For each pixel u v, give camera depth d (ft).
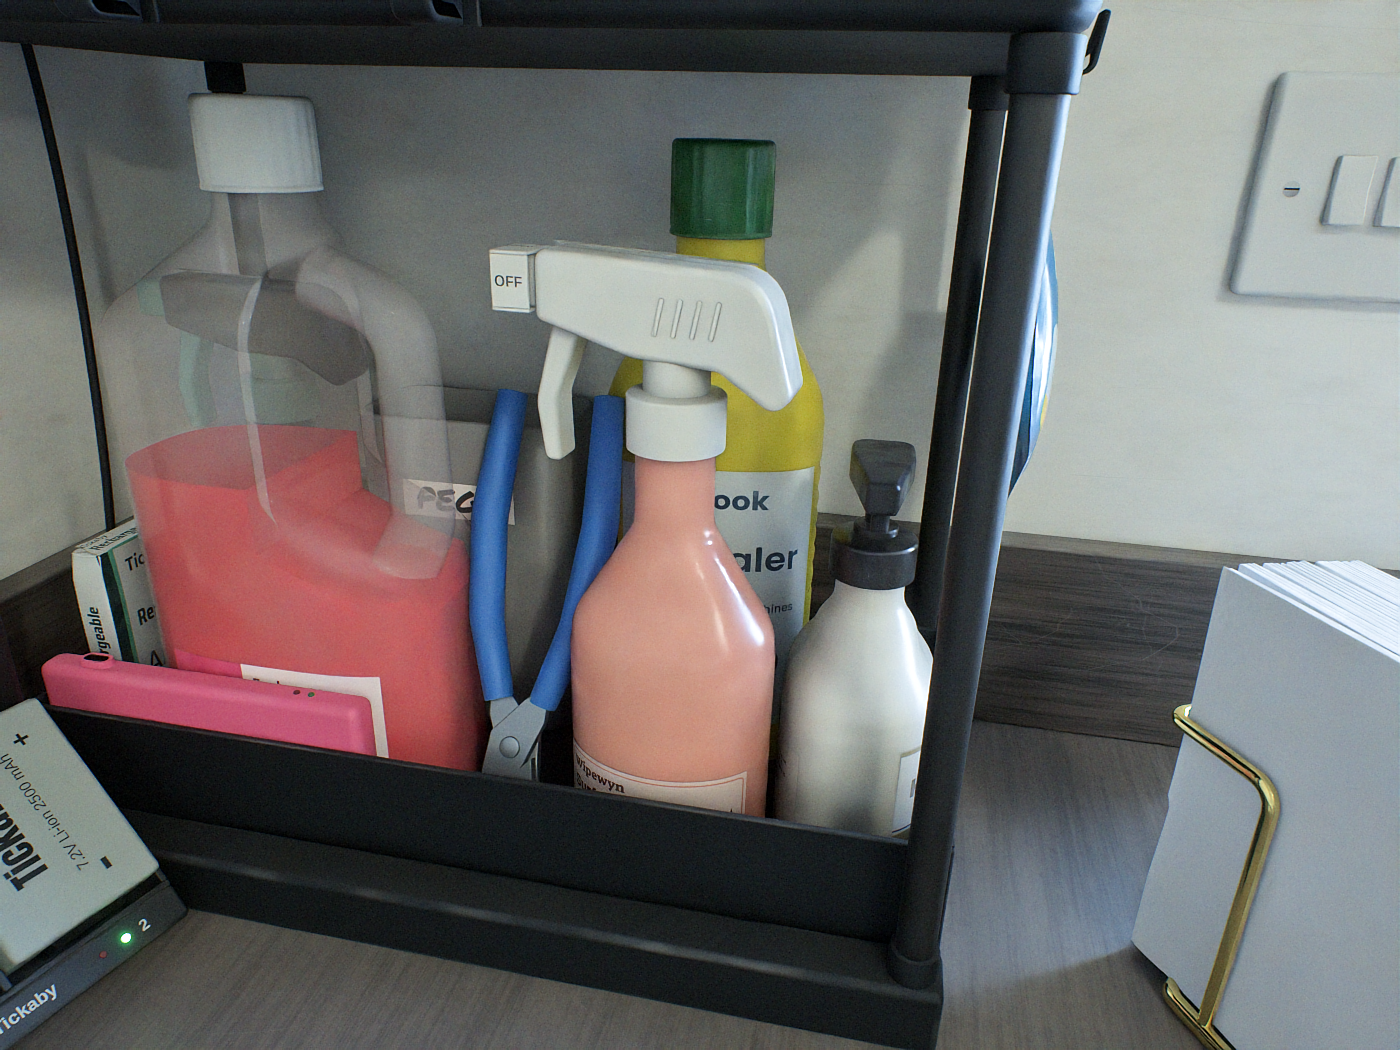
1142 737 1.585
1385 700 0.832
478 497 1.254
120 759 1.238
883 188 1.415
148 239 1.507
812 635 1.173
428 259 1.599
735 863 1.094
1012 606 1.548
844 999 1.034
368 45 1.002
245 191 1.050
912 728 1.102
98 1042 1.032
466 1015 1.075
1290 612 0.916
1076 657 1.557
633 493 1.286
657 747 1.087
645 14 0.722
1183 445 1.462
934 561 1.477
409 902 1.118
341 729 1.158
